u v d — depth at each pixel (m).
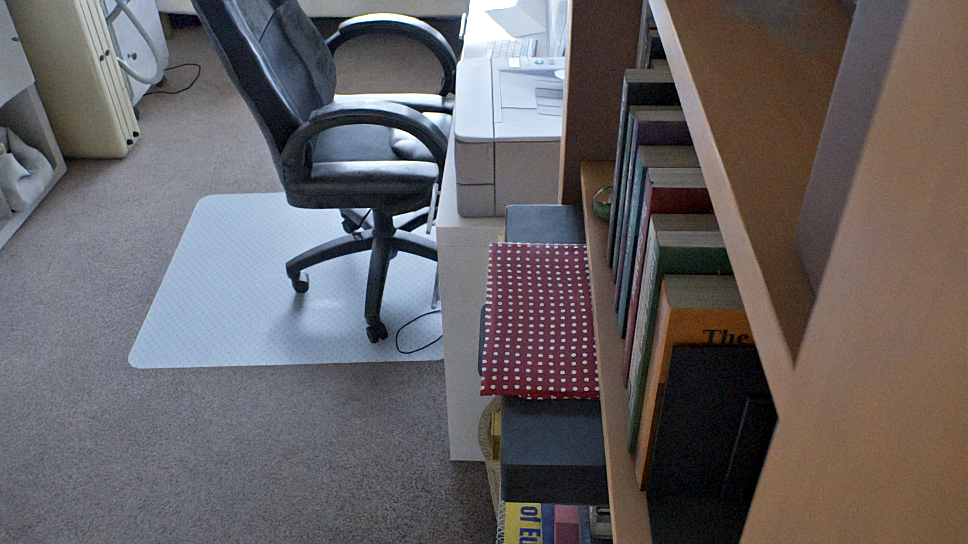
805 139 0.297
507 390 0.729
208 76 3.817
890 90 0.108
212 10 1.889
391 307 2.502
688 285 0.500
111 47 3.100
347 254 2.512
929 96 0.098
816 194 0.225
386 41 4.102
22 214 2.891
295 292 2.566
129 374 2.299
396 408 2.183
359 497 1.962
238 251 2.739
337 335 2.407
